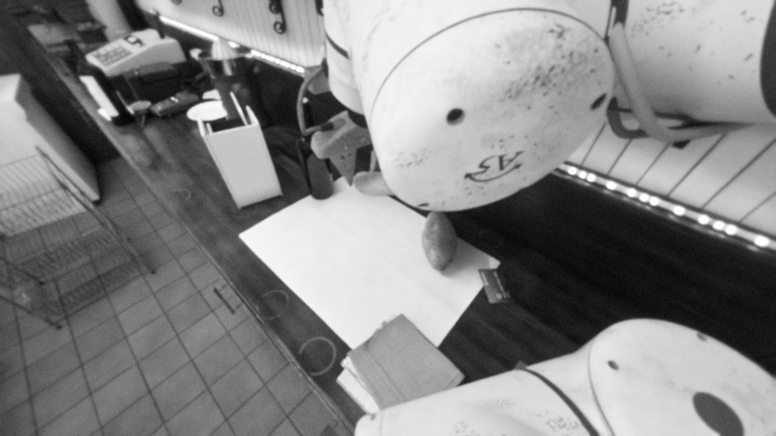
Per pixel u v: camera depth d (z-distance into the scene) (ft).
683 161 1.430
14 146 6.152
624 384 0.712
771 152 1.223
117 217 7.404
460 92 0.282
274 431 4.191
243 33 3.640
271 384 4.636
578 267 2.077
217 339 5.154
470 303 1.935
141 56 4.270
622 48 0.397
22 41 7.033
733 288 1.514
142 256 6.287
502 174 0.430
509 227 2.311
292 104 3.612
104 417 4.294
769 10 0.333
